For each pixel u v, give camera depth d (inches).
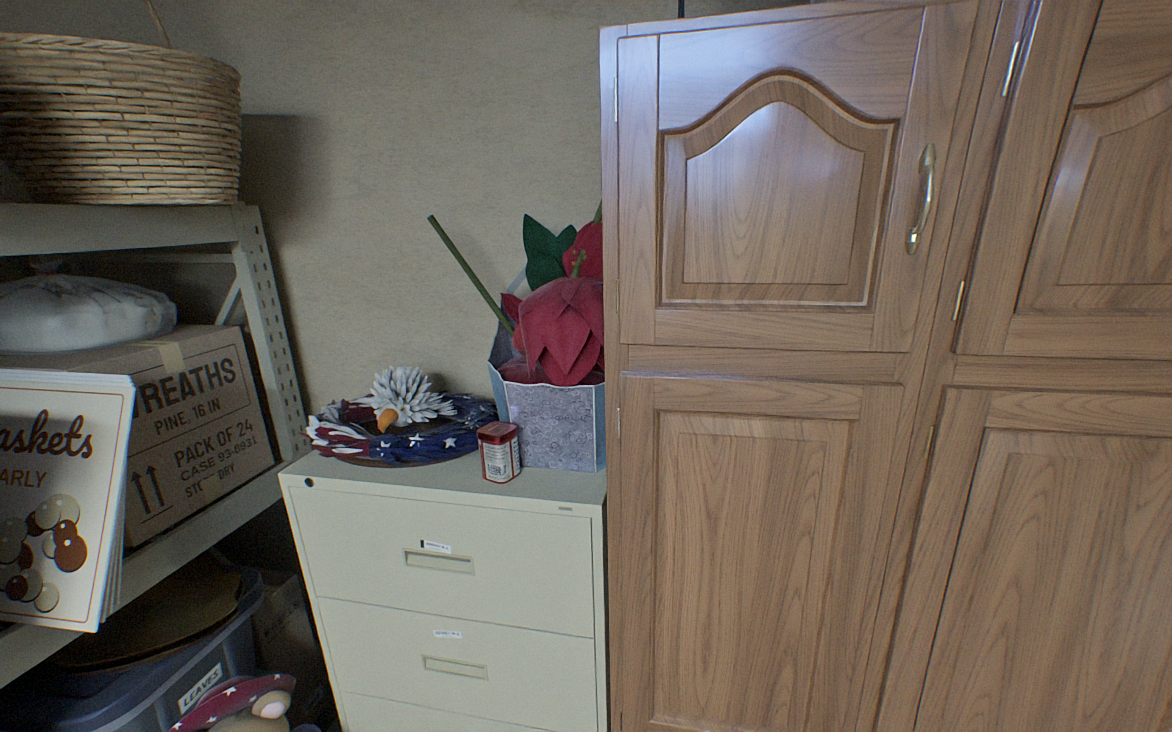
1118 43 22.24
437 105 52.36
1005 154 24.12
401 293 60.03
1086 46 22.47
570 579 43.53
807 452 30.76
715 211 27.53
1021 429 28.25
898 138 24.78
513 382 44.39
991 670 32.88
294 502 47.38
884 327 27.60
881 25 23.53
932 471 29.56
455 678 50.54
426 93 52.20
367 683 53.60
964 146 24.96
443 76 51.34
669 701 39.45
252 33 53.94
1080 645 31.13
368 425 55.35
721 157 26.63
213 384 54.56
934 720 35.21
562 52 48.44
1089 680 31.73
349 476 45.78
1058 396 26.95
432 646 49.75
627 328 30.56
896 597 33.41
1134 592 29.47
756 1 44.12
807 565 33.19
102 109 38.31
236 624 53.42
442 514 44.15
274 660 66.82
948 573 31.36
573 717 48.86
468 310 58.96
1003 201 24.71
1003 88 23.86
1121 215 24.05
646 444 32.73
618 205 28.46
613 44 26.63
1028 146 23.86
